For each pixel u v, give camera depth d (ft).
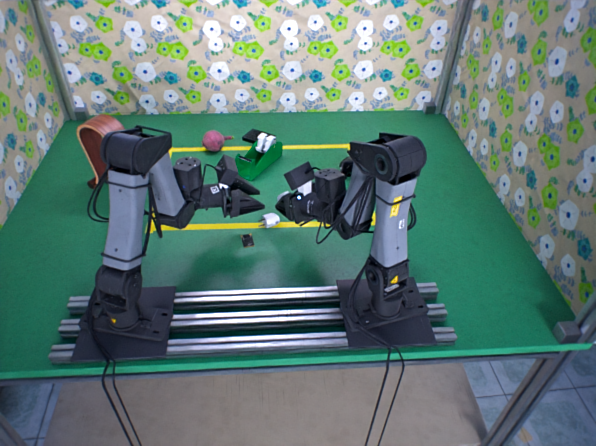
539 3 3.910
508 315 3.570
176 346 3.212
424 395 5.266
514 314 3.578
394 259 3.067
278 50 5.424
